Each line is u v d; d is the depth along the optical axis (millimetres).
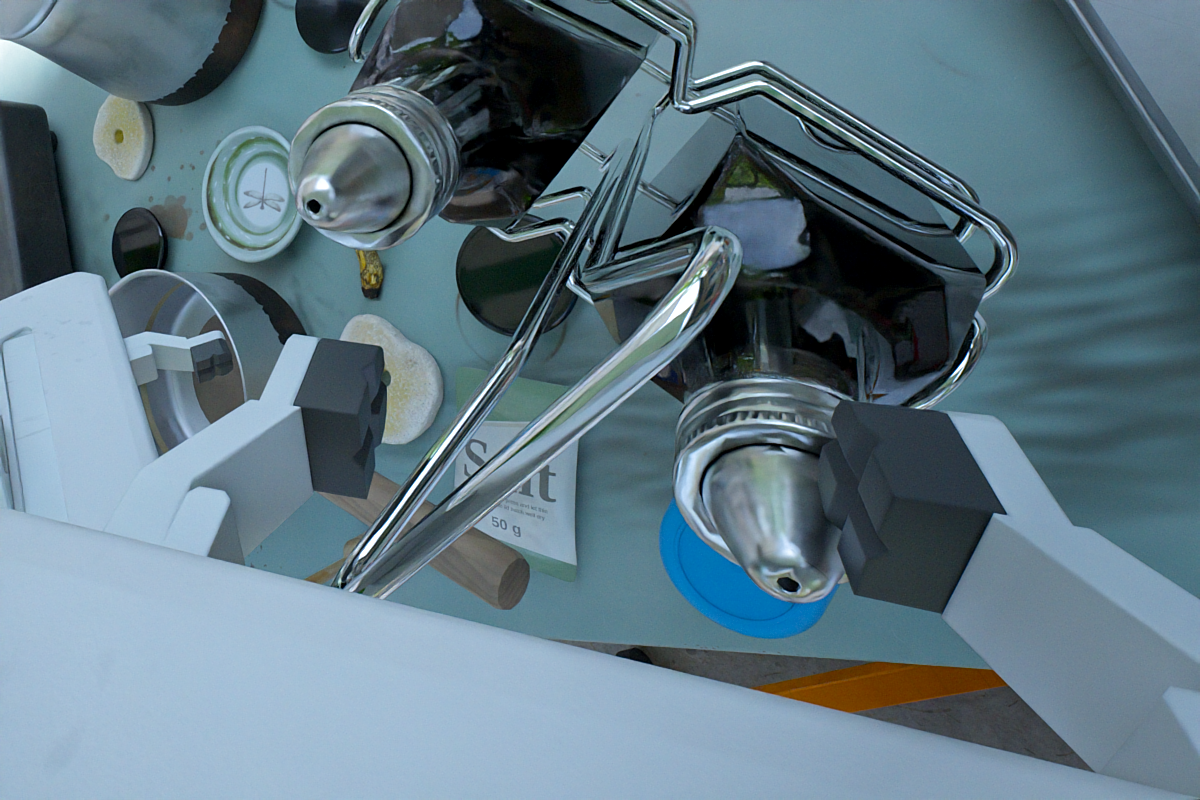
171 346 349
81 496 287
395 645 65
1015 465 81
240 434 100
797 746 54
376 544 111
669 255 80
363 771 57
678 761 54
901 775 52
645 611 359
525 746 56
